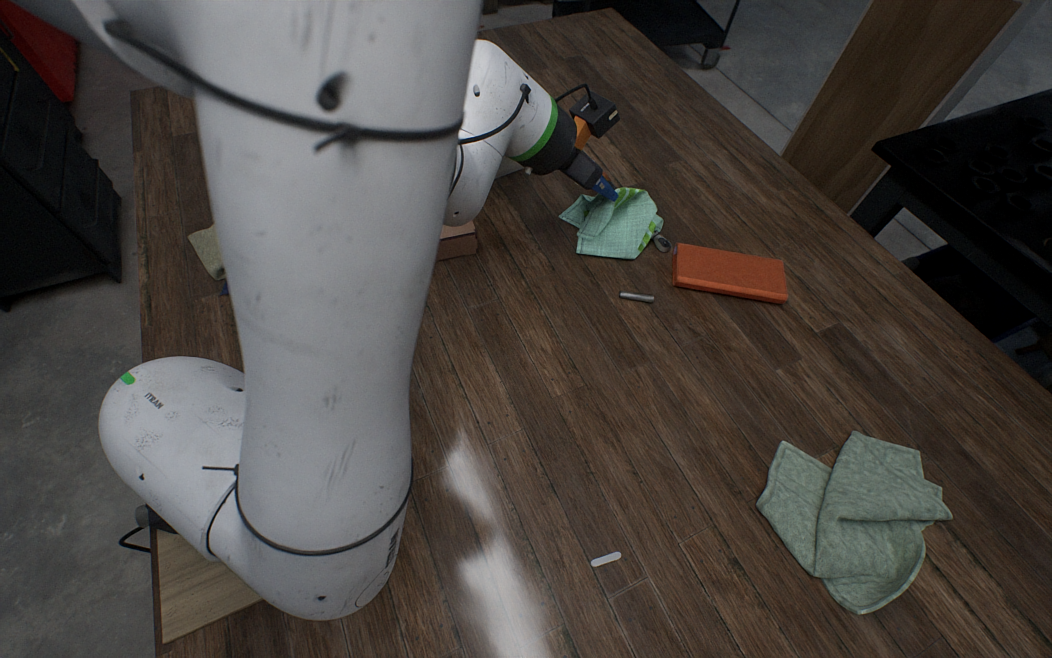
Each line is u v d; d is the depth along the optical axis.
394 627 0.550
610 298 0.828
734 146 1.085
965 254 0.926
